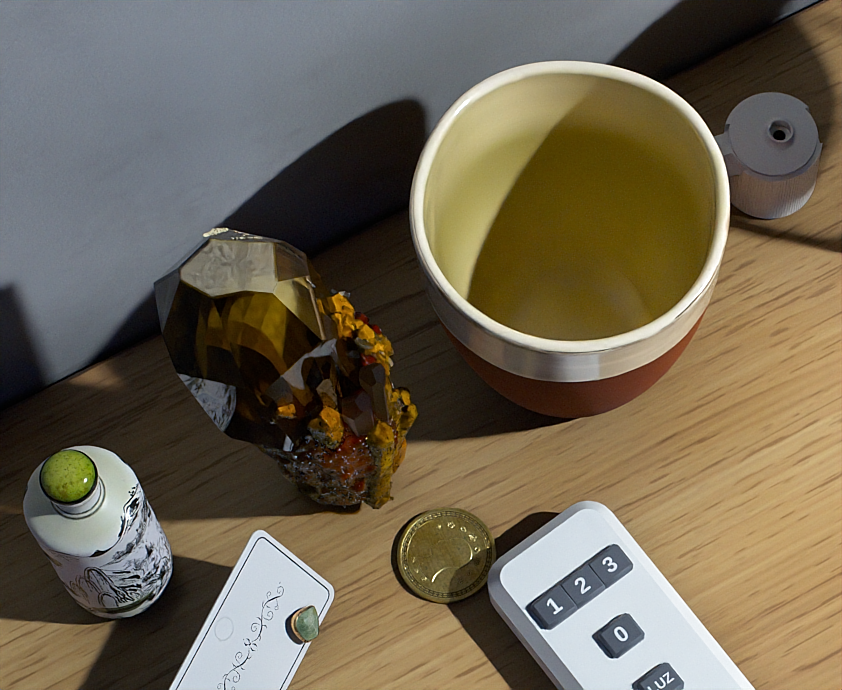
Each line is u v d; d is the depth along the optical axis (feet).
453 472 2.258
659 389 2.296
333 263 2.316
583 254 2.301
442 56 2.146
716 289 2.331
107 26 1.836
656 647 2.164
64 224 2.048
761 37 2.418
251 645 2.146
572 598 2.165
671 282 2.243
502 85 2.071
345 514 2.240
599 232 2.278
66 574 2.071
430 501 2.248
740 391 2.300
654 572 2.191
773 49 2.414
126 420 2.255
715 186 2.049
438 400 2.279
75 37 1.826
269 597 2.155
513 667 2.205
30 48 1.807
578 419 2.282
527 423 2.278
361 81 2.108
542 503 2.254
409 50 2.107
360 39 2.048
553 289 2.300
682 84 2.396
